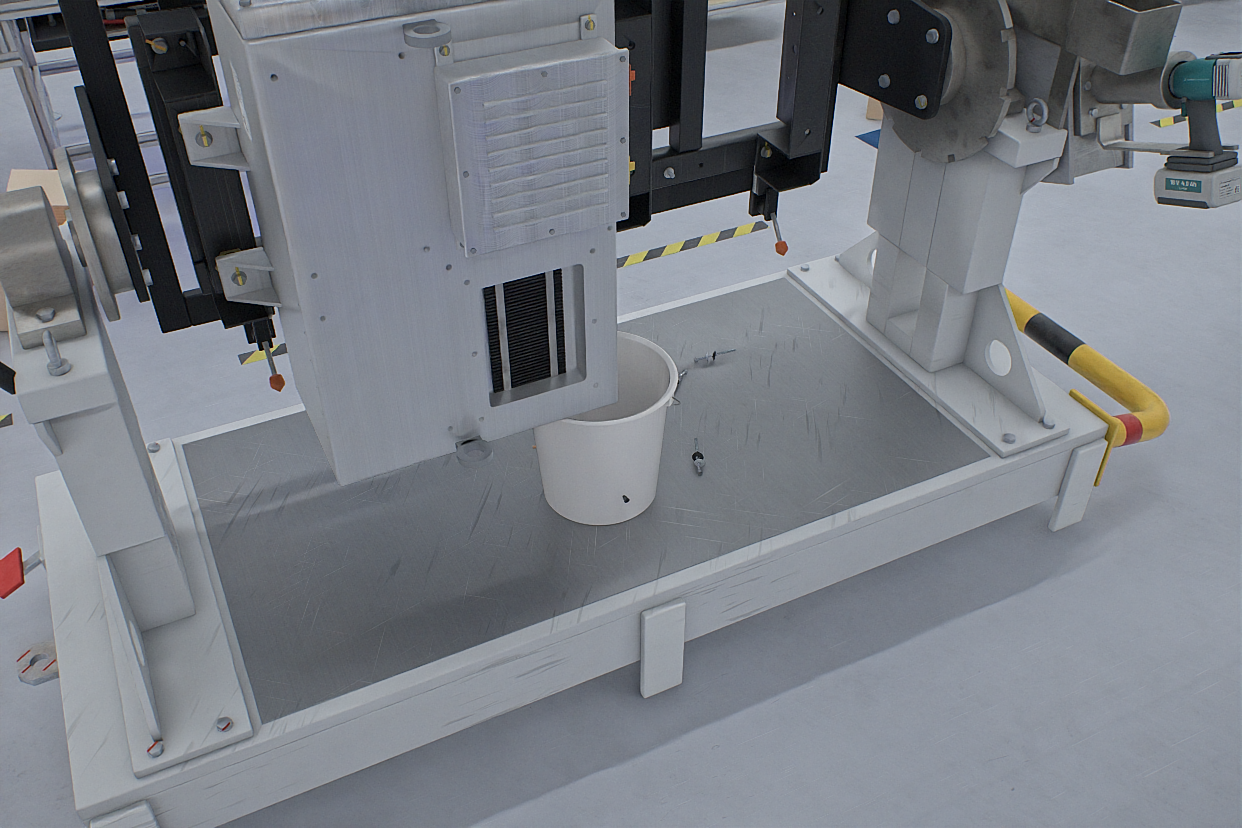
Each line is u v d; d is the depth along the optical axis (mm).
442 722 1849
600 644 1919
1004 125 1997
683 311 2589
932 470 2150
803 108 2014
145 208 1772
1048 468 2248
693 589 1949
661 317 2570
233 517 2061
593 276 1630
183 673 1764
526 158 1389
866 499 2088
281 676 1775
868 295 2611
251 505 2086
